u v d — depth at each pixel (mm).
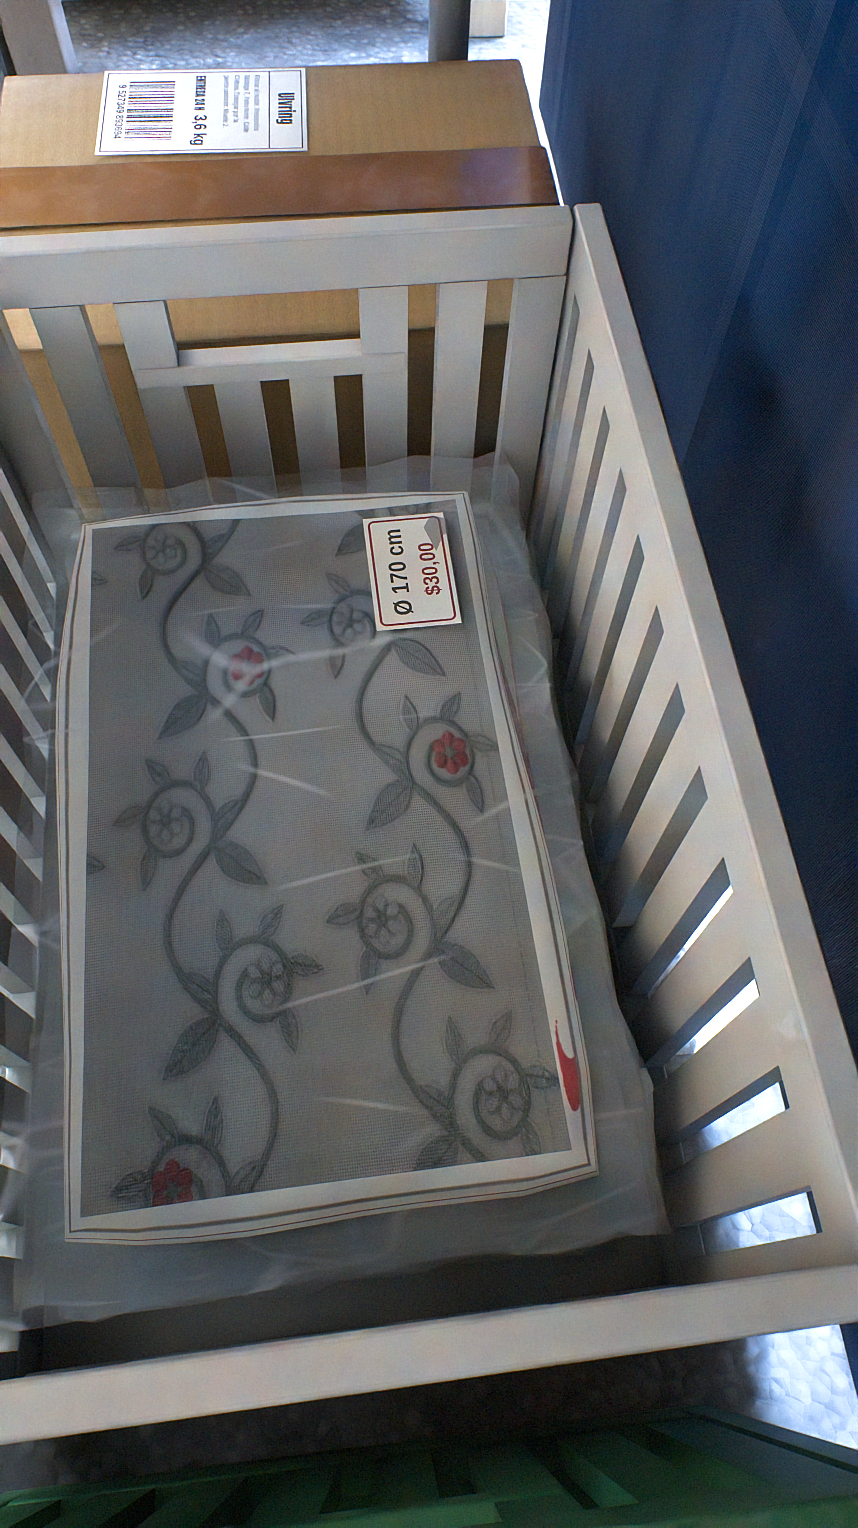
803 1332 461
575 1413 445
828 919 423
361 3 920
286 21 905
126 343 454
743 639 489
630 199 608
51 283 424
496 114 608
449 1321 248
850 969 406
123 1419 237
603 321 405
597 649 468
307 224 423
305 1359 243
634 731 421
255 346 475
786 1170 305
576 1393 448
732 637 503
